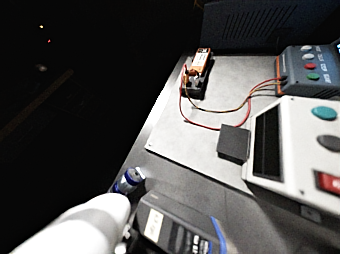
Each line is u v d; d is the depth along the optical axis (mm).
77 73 2782
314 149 98
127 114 1551
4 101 736
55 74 773
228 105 241
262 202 160
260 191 158
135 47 1725
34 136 718
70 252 52
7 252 1038
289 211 141
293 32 250
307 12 217
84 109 1137
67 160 1167
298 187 89
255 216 154
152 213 143
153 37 1251
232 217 160
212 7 265
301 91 190
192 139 223
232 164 183
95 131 1277
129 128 1412
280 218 147
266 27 260
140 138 271
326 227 127
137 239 157
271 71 256
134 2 1136
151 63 1868
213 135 216
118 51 1733
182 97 288
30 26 2410
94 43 1571
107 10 1400
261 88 240
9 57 2280
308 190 87
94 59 1978
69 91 847
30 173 995
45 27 1908
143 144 260
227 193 175
